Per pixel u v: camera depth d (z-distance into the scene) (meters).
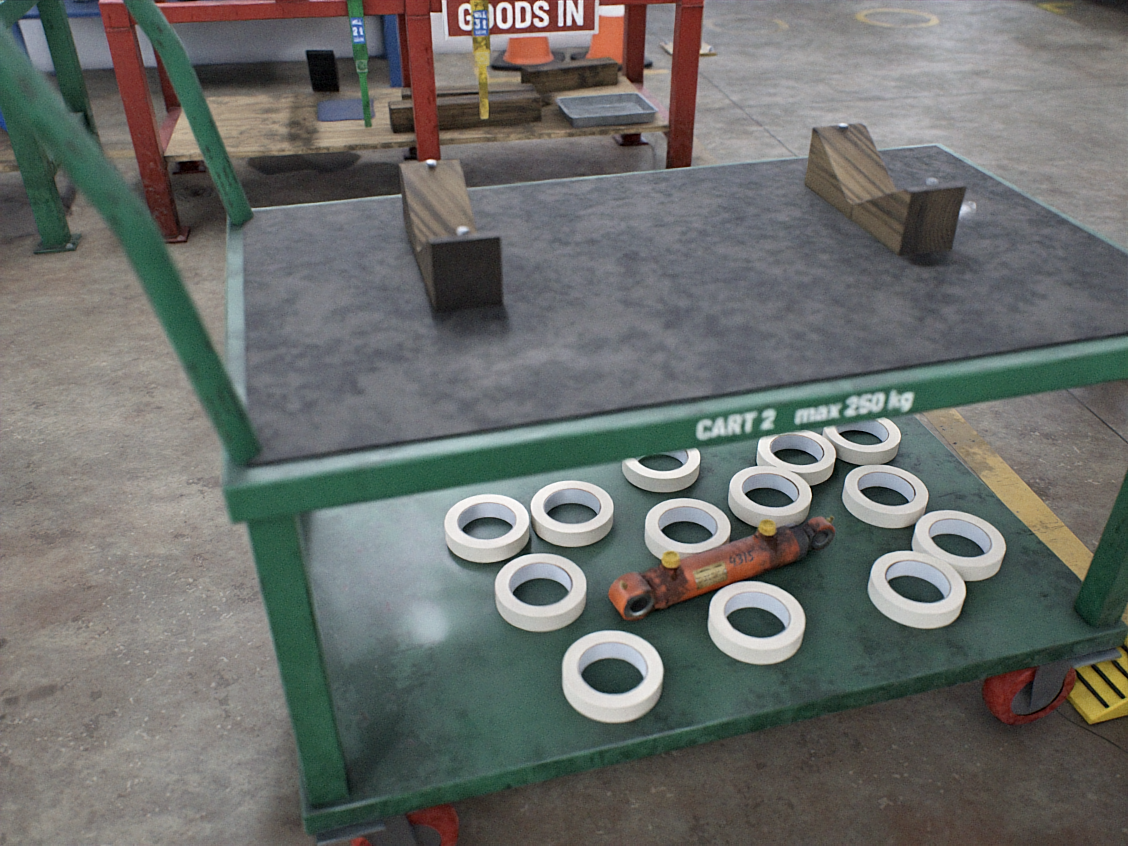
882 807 1.246
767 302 1.022
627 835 1.213
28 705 1.374
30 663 1.437
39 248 2.607
